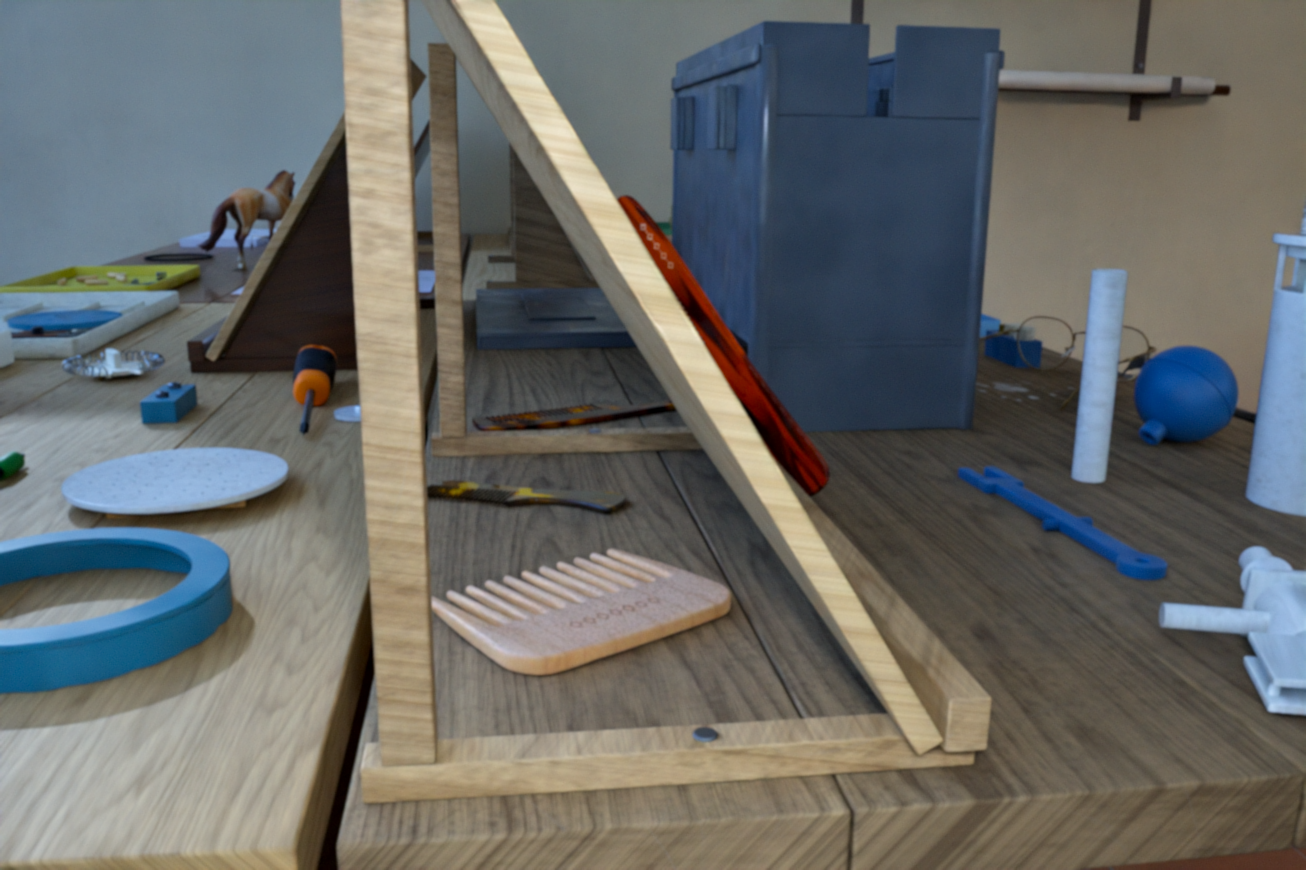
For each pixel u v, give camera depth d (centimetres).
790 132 74.0
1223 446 76.5
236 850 31.3
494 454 72.5
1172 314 292.5
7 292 143.2
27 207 249.3
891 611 40.6
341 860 31.7
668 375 45.1
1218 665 43.3
